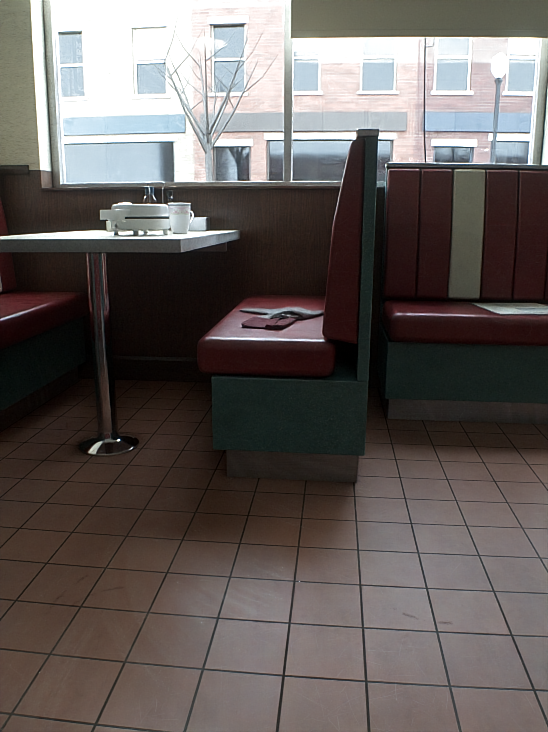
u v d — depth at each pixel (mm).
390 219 2612
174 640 1178
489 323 2276
